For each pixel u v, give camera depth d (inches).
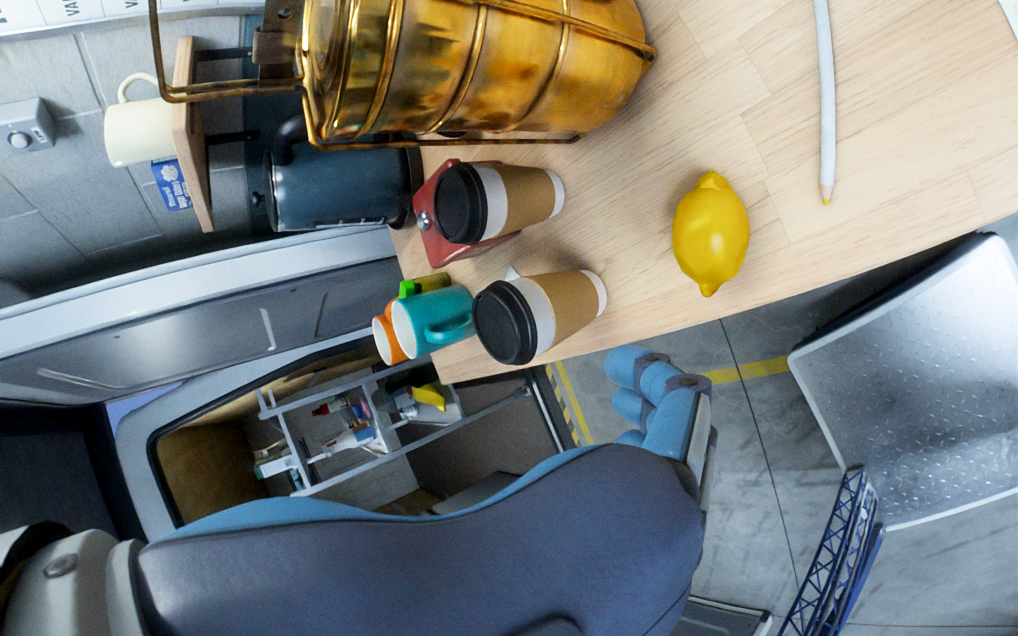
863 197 7.07
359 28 4.98
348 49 5.12
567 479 2.05
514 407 88.31
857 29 6.13
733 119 8.92
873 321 27.70
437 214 12.25
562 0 7.46
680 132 10.09
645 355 4.85
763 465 45.27
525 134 14.62
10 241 11.32
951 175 5.49
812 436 39.73
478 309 11.58
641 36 9.55
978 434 20.46
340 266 28.06
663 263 11.47
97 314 14.70
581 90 9.23
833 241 7.79
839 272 7.81
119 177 15.99
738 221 8.31
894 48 5.67
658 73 10.08
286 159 16.79
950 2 4.37
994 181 4.77
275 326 33.66
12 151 7.38
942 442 23.17
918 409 25.04
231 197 26.23
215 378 46.42
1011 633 16.53
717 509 51.95
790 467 42.33
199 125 15.88
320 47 6.82
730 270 8.62
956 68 4.79
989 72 4.25
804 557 41.43
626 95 10.39
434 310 18.40
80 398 22.63
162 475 38.73
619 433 64.52
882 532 26.56
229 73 15.72
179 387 43.25
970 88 4.69
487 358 20.55
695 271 8.81
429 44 6.03
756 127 8.55
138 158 11.51
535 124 9.95
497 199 11.30
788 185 8.32
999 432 18.86
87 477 48.24
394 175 20.66
